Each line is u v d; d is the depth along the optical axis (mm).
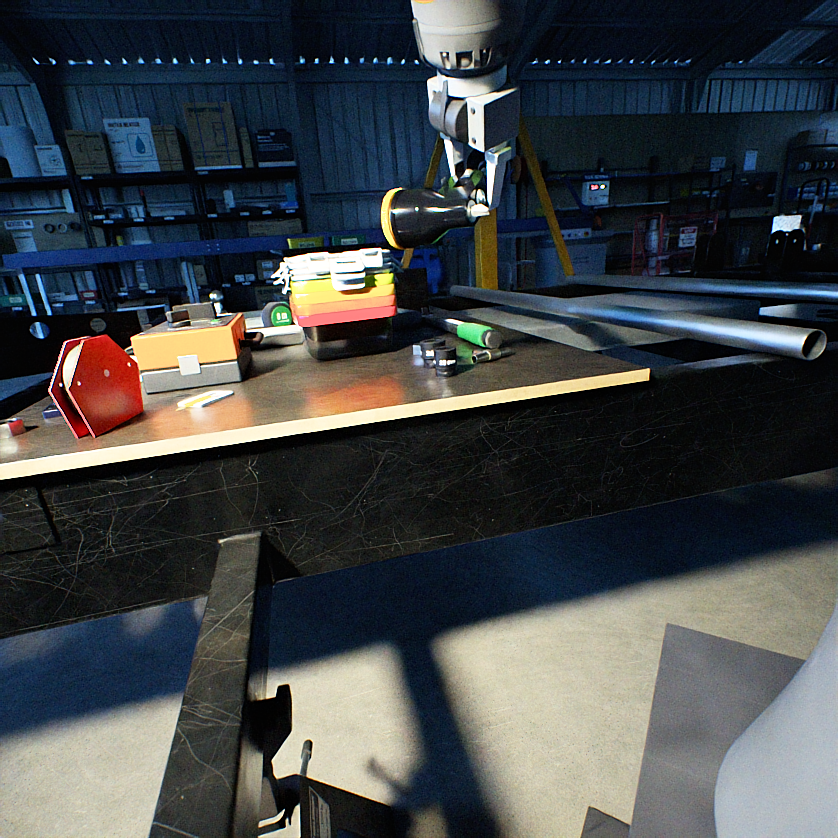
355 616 1116
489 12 423
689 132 7569
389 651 1010
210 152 5752
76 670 1027
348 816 589
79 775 809
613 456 702
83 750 851
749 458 762
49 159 5443
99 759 833
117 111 6125
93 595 592
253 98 6398
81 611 595
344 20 5687
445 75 486
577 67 7099
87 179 5549
